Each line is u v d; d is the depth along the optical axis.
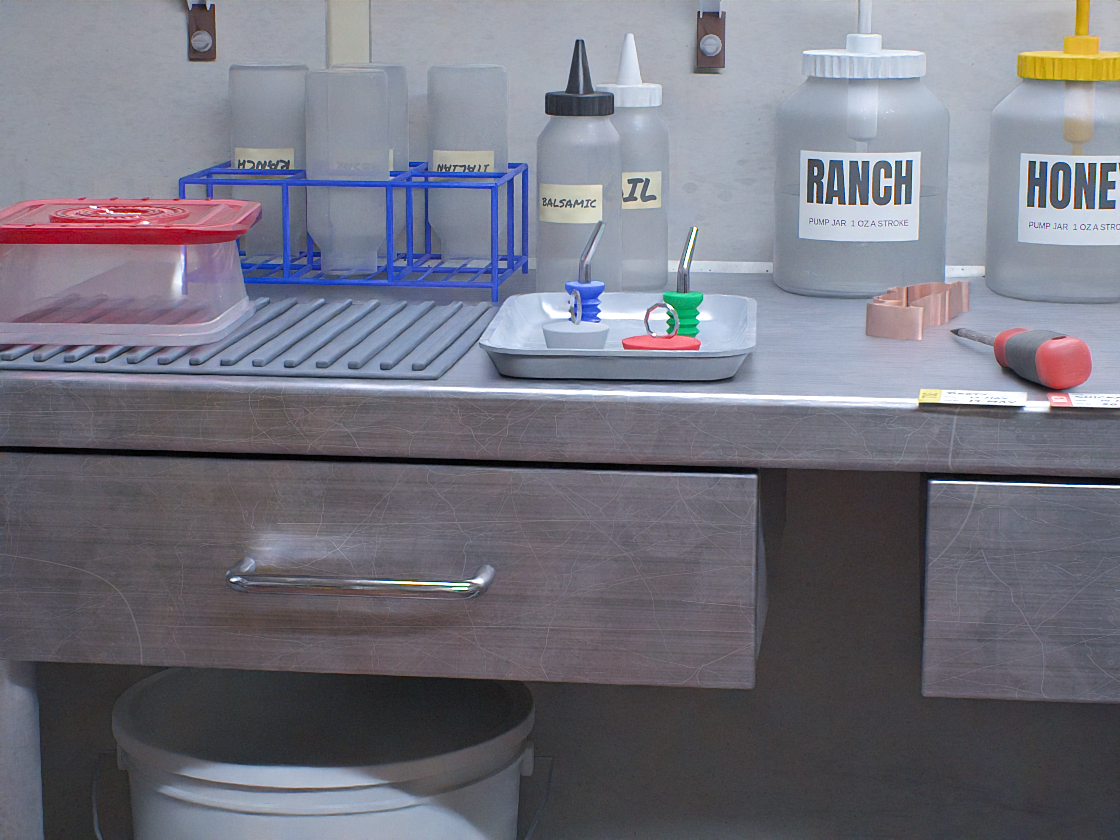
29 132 2.133
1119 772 2.112
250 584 1.561
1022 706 2.112
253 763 1.774
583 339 1.656
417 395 1.563
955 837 2.140
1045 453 1.519
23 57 2.122
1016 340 1.582
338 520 1.596
